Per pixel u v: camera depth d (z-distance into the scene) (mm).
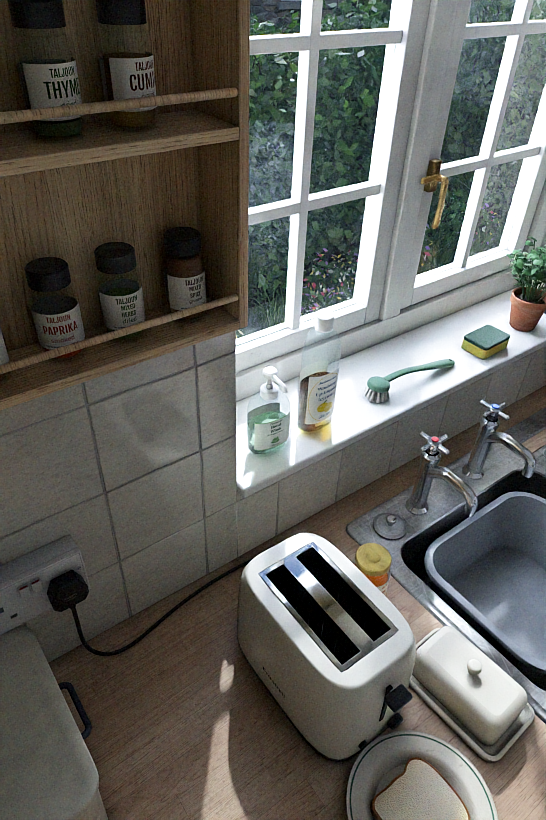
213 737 866
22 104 516
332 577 886
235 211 618
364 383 1237
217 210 646
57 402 696
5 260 577
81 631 870
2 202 548
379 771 827
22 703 731
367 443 1181
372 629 843
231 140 564
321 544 909
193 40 572
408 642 787
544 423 1457
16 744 694
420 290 1375
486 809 789
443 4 970
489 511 1257
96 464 784
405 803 791
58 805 647
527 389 1526
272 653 840
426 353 1335
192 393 820
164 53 564
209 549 1046
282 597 833
